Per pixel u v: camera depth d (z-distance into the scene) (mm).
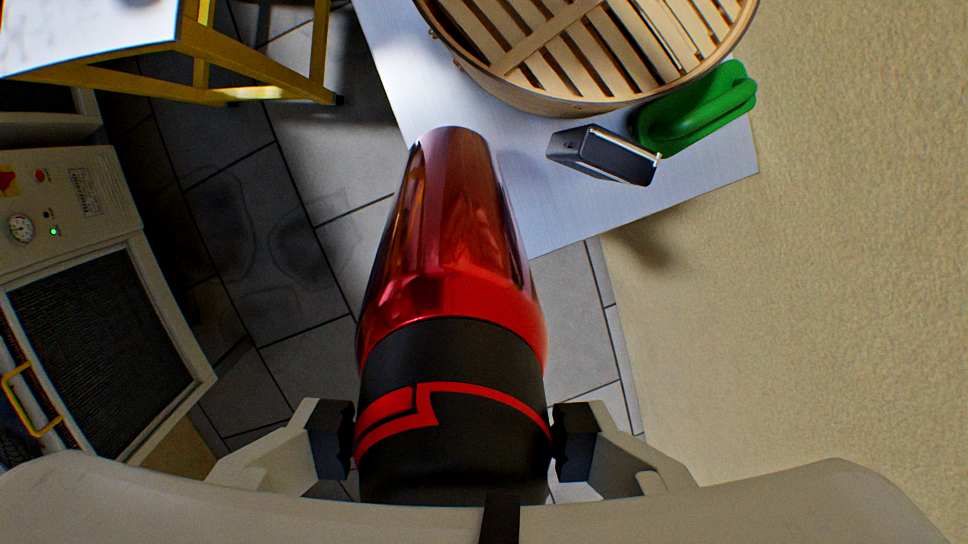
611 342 1391
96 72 528
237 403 1390
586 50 239
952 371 212
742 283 554
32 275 551
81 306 679
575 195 425
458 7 238
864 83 236
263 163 1162
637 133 372
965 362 197
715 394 764
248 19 1031
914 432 262
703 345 763
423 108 392
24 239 515
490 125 400
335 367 1364
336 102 1070
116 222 794
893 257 264
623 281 1184
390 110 1145
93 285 724
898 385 281
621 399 1463
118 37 356
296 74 764
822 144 313
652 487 77
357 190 1205
